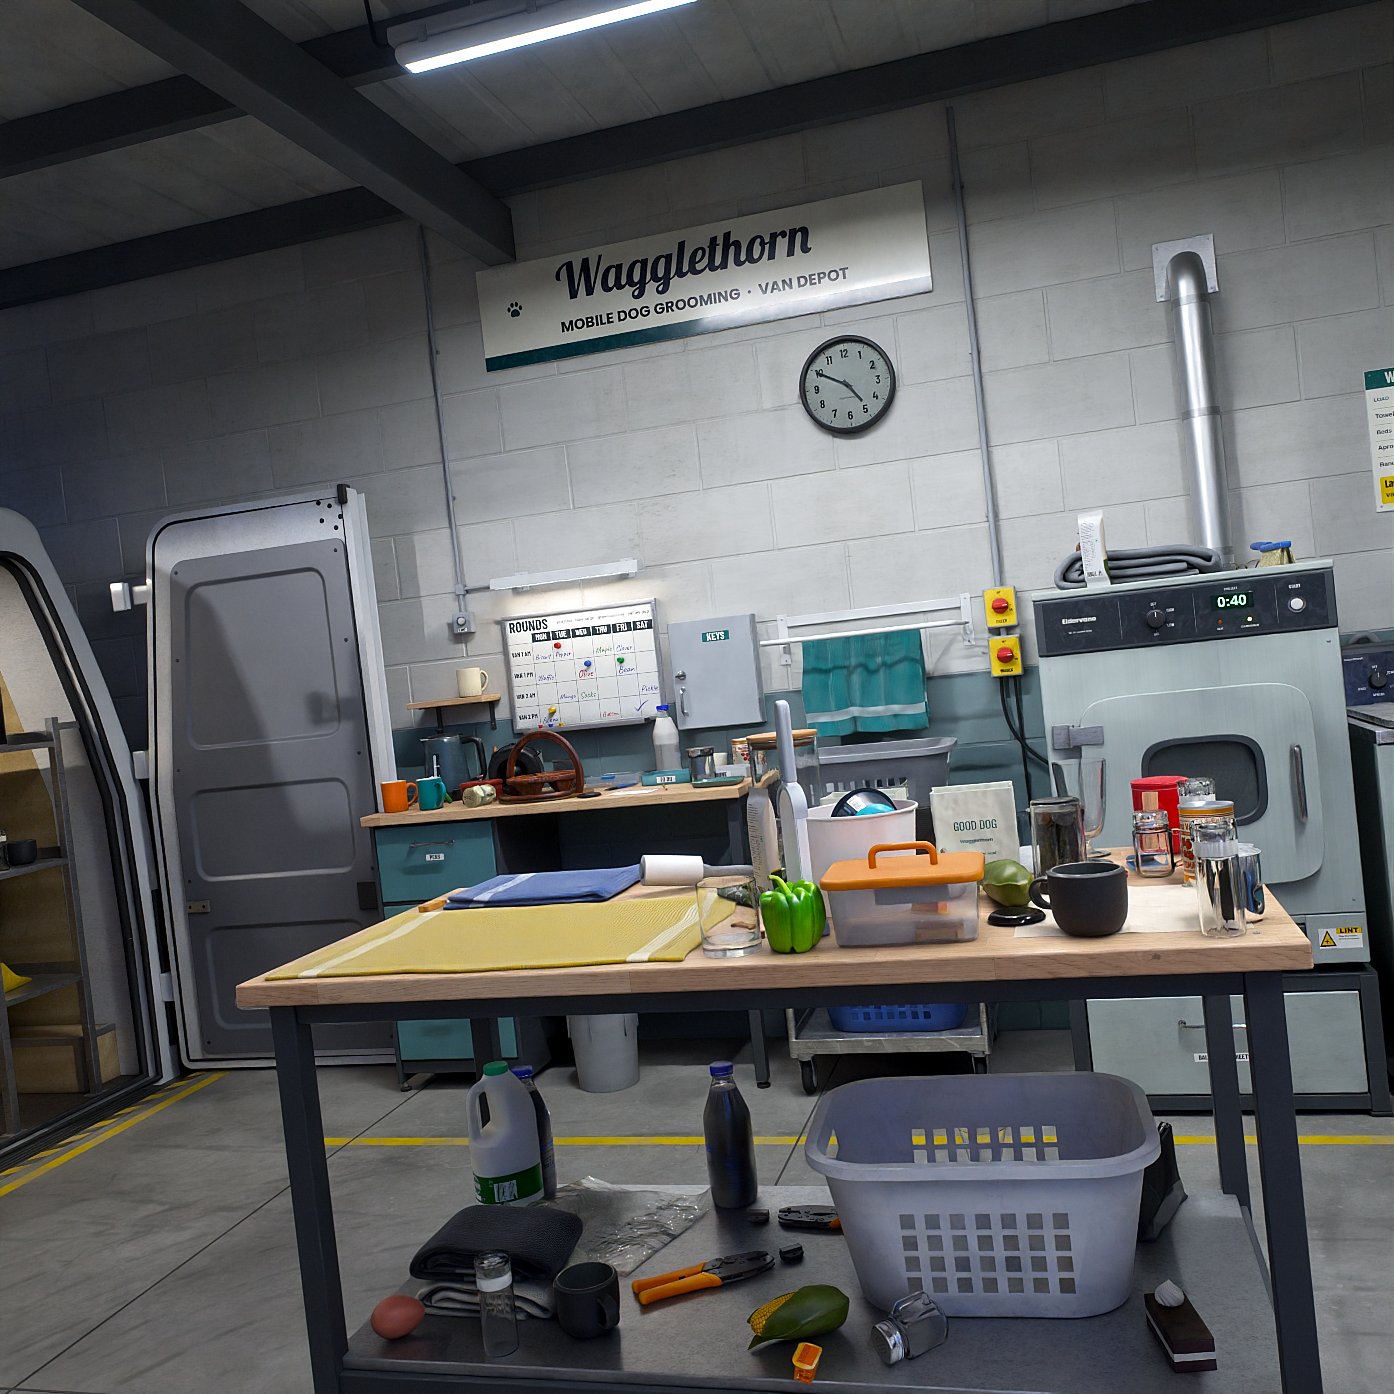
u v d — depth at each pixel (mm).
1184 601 3077
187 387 4662
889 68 3781
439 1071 3996
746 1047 4111
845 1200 1792
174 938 4506
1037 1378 1613
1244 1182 2053
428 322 4367
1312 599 3001
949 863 1654
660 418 4185
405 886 3979
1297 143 3634
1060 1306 1741
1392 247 3583
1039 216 3833
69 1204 3389
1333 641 2999
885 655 3884
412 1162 3420
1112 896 1534
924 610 3977
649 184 4153
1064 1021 3940
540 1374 1767
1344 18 3585
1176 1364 1592
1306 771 2994
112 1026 4571
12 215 4204
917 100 3788
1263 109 3653
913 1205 1752
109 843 4496
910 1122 2063
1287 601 3015
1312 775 2991
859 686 3906
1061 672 3169
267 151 3930
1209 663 3075
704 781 3839
